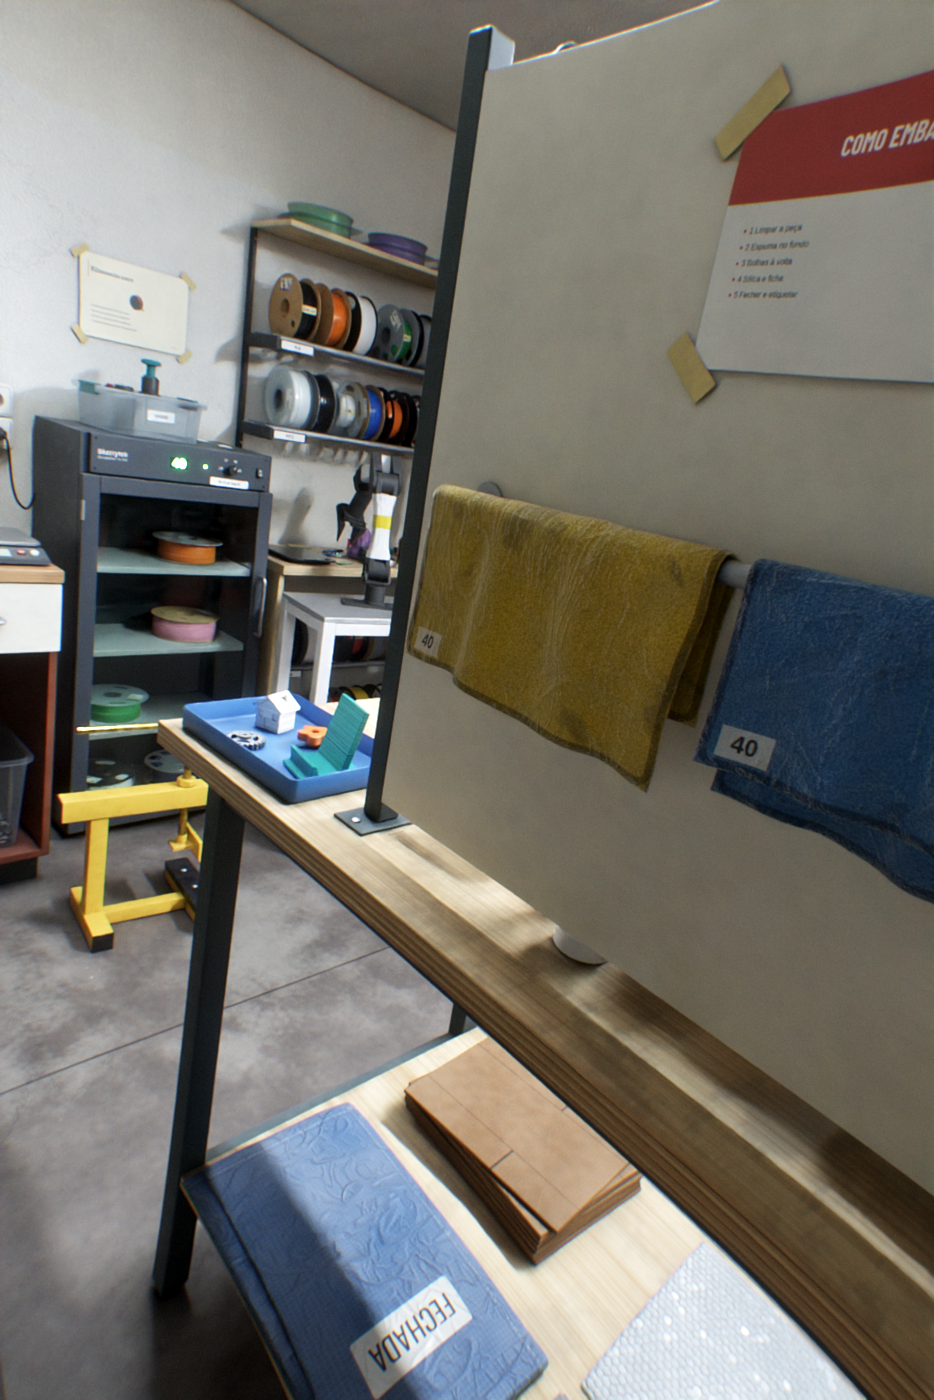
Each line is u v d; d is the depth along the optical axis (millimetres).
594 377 680
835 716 483
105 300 2475
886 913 546
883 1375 491
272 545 3006
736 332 588
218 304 2693
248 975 2075
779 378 571
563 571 624
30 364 2409
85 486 2226
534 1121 1423
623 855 692
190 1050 1237
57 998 1906
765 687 515
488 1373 1095
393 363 2948
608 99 656
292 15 2484
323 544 3212
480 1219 1296
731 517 602
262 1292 1144
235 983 2040
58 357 2447
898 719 461
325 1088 1778
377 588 2632
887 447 526
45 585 2039
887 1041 552
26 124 2272
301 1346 1090
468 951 743
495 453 765
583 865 723
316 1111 1433
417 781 880
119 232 2458
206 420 2776
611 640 592
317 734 1106
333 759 1035
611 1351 1162
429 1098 1430
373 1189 1295
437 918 783
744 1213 539
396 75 2698
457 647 716
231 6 2503
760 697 518
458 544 704
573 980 730
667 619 559
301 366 2938
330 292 2717
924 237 502
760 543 588
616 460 670
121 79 2375
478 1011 706
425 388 827
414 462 847
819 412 554
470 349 779
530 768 760
